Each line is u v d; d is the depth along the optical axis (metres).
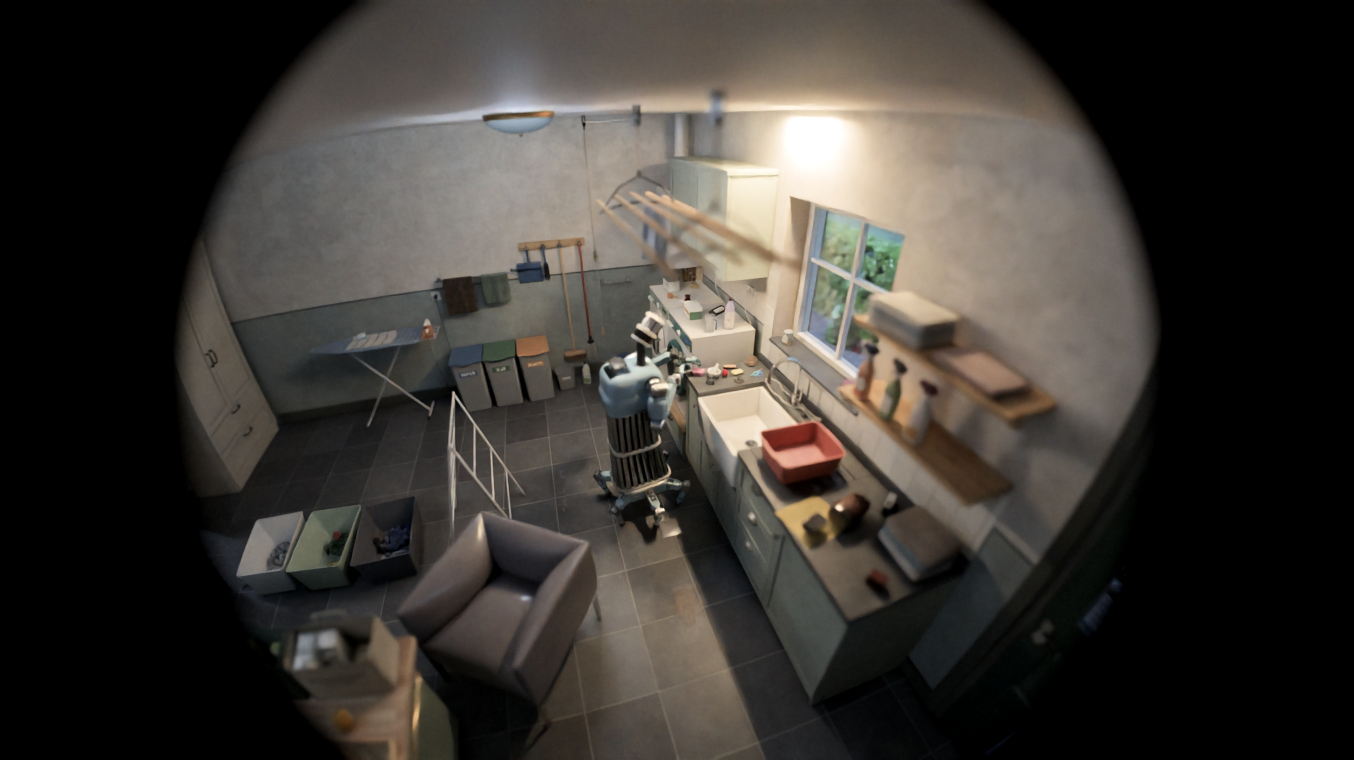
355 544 2.661
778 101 1.593
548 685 1.918
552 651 1.907
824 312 6.330
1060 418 1.289
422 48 0.354
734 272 2.960
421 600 1.905
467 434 4.084
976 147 1.403
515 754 1.900
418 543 2.929
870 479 2.253
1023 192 1.277
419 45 0.339
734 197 2.692
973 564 1.711
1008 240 1.369
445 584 2.009
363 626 1.429
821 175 2.294
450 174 3.619
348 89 0.531
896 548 1.815
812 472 2.225
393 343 3.817
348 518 2.972
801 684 2.194
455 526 3.141
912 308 1.646
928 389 1.586
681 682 2.227
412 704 1.531
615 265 4.486
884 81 0.705
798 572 2.009
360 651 1.422
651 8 0.286
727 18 0.317
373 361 4.229
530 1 0.251
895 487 2.120
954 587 1.818
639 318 4.874
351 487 3.457
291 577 2.546
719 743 1.961
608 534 3.090
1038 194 1.228
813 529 1.908
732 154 3.250
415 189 3.590
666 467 3.158
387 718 1.302
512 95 1.020
